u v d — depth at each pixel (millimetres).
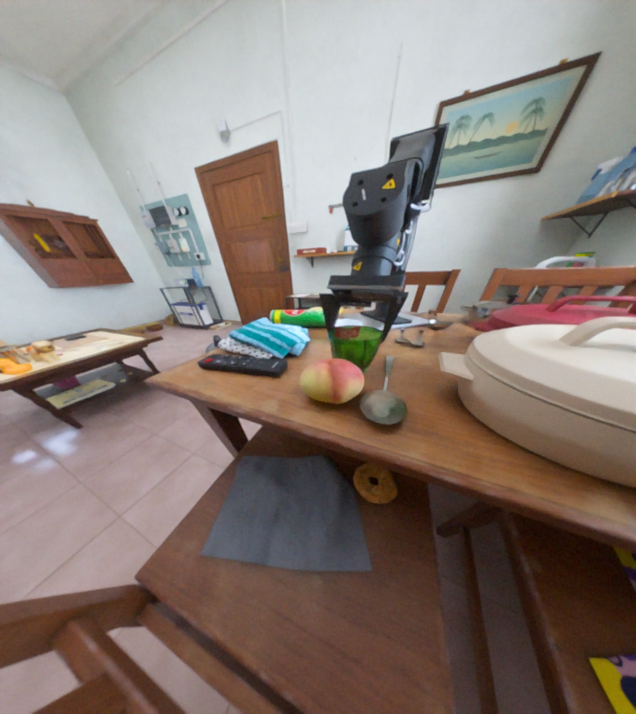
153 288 3008
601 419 133
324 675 220
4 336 1982
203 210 2084
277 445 506
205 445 967
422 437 212
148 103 1681
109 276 2317
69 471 866
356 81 1185
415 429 223
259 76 1329
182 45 1383
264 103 1400
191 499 741
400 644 236
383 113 1219
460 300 1667
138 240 2701
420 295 911
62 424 1143
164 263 2820
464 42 982
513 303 508
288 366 375
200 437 1014
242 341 409
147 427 1094
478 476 172
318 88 1260
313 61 1202
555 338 198
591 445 143
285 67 1253
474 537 608
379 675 219
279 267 2123
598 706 199
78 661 177
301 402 275
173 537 339
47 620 184
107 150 2095
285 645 238
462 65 1021
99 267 2227
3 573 575
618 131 968
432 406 257
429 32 1002
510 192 1213
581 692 206
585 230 1125
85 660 177
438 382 307
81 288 2356
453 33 979
